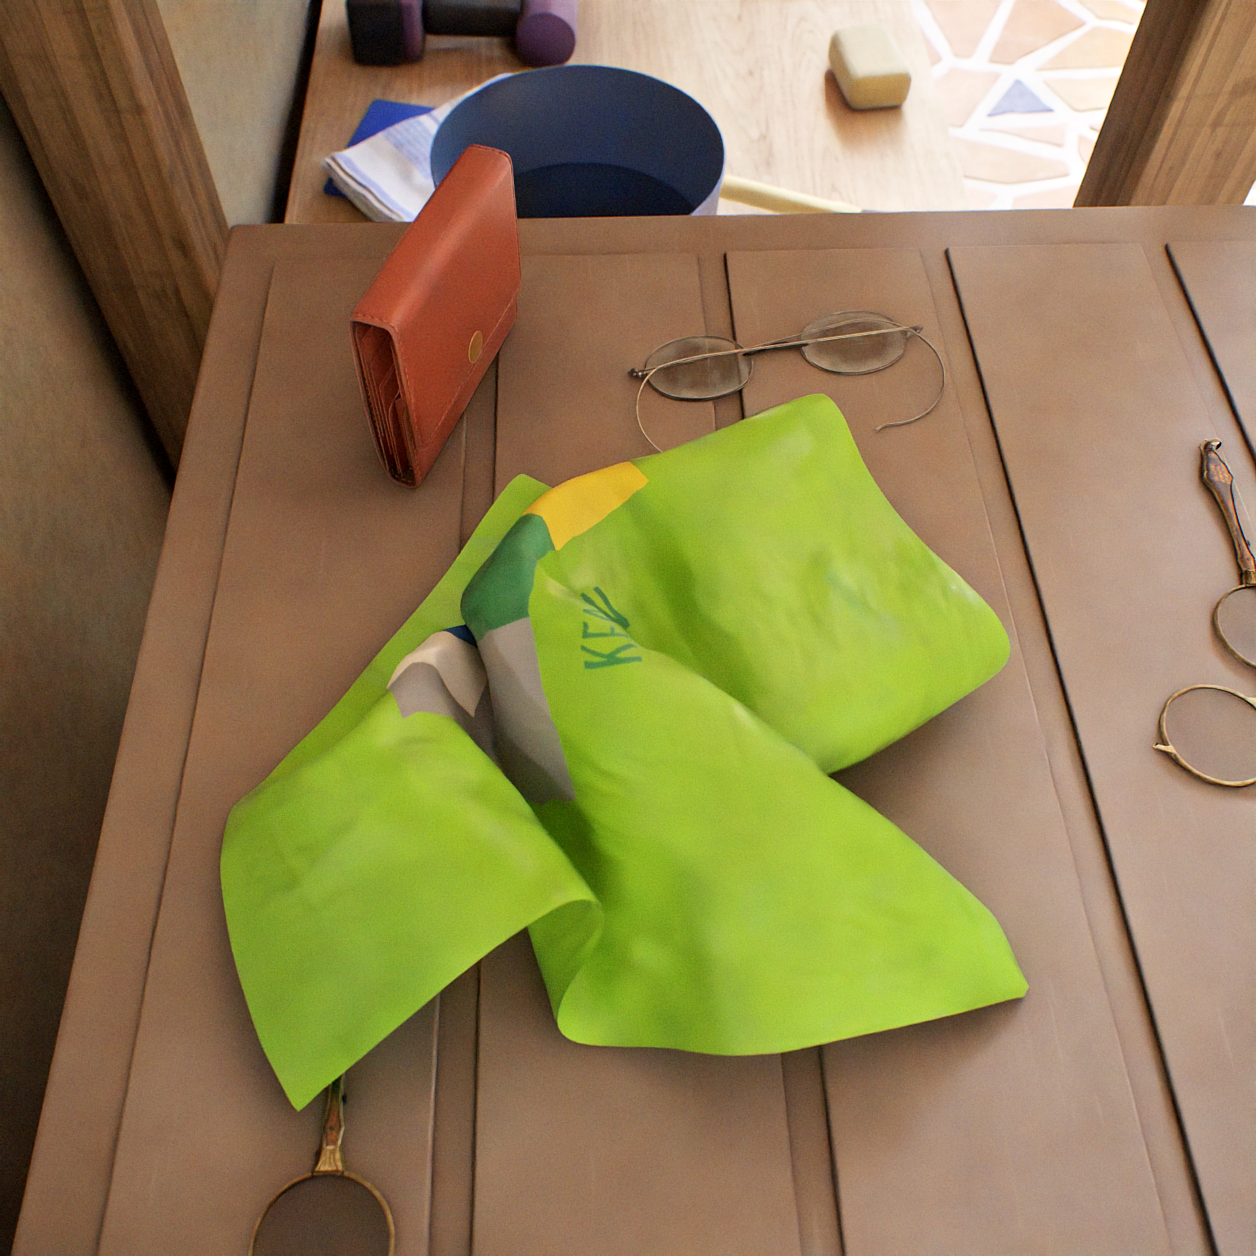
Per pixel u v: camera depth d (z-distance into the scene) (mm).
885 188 1201
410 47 1289
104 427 781
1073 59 1633
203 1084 370
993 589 471
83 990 388
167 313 750
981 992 370
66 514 721
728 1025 342
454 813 345
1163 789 425
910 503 494
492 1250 346
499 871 335
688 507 415
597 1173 357
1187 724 439
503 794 357
